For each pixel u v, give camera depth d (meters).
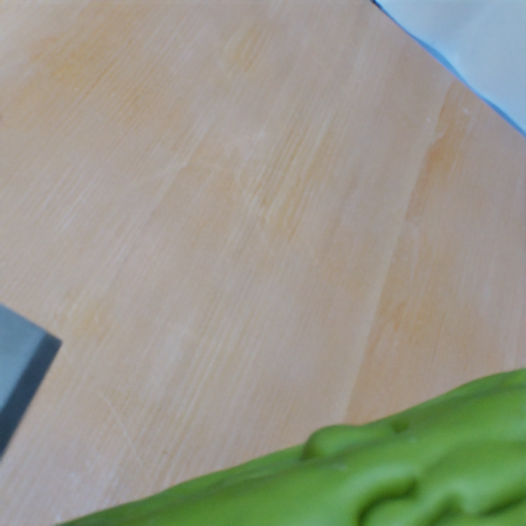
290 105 0.449
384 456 0.057
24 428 0.292
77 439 0.302
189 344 0.347
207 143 0.402
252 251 0.389
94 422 0.308
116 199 0.357
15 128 0.342
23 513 0.280
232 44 0.443
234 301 0.370
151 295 0.346
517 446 0.057
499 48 0.539
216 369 0.349
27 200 0.331
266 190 0.411
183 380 0.338
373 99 0.496
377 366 0.405
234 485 0.059
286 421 0.359
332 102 0.472
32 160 0.341
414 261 0.454
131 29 0.405
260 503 0.056
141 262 0.350
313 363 0.382
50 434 0.297
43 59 0.366
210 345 0.353
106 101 0.376
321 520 0.054
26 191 0.333
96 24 0.393
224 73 0.430
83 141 0.359
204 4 0.444
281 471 0.060
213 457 0.331
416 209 0.475
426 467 0.056
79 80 0.372
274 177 0.419
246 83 0.436
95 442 0.305
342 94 0.480
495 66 0.549
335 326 0.400
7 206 0.325
